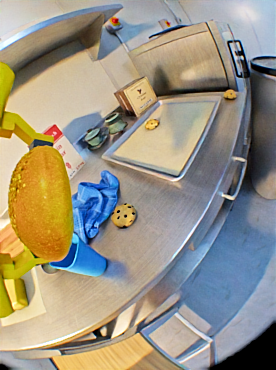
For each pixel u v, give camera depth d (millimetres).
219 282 500
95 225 318
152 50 608
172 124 484
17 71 524
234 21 709
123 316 507
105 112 834
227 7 606
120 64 817
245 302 244
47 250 55
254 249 488
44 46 472
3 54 302
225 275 510
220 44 339
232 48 505
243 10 458
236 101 371
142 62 717
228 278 479
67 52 636
